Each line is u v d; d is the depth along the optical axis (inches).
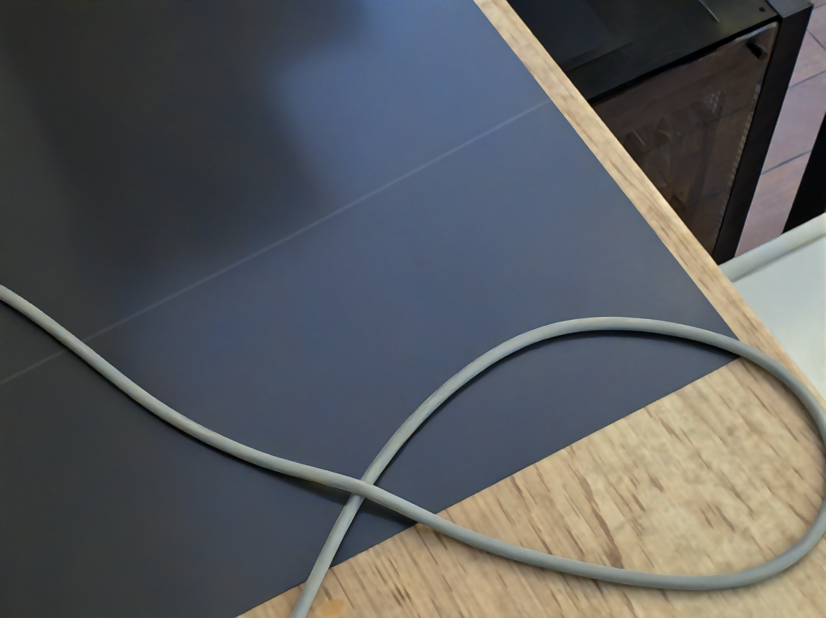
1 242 18.88
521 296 18.39
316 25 20.80
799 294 40.45
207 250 18.79
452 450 17.27
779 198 63.29
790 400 17.62
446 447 17.30
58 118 19.94
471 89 20.16
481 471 17.13
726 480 17.07
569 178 19.35
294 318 18.25
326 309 18.31
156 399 17.51
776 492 16.99
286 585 16.41
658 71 43.71
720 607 16.26
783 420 17.48
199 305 18.36
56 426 17.48
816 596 16.32
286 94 20.14
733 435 17.38
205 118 19.93
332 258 18.71
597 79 43.31
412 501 16.94
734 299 18.38
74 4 21.04
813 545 16.53
